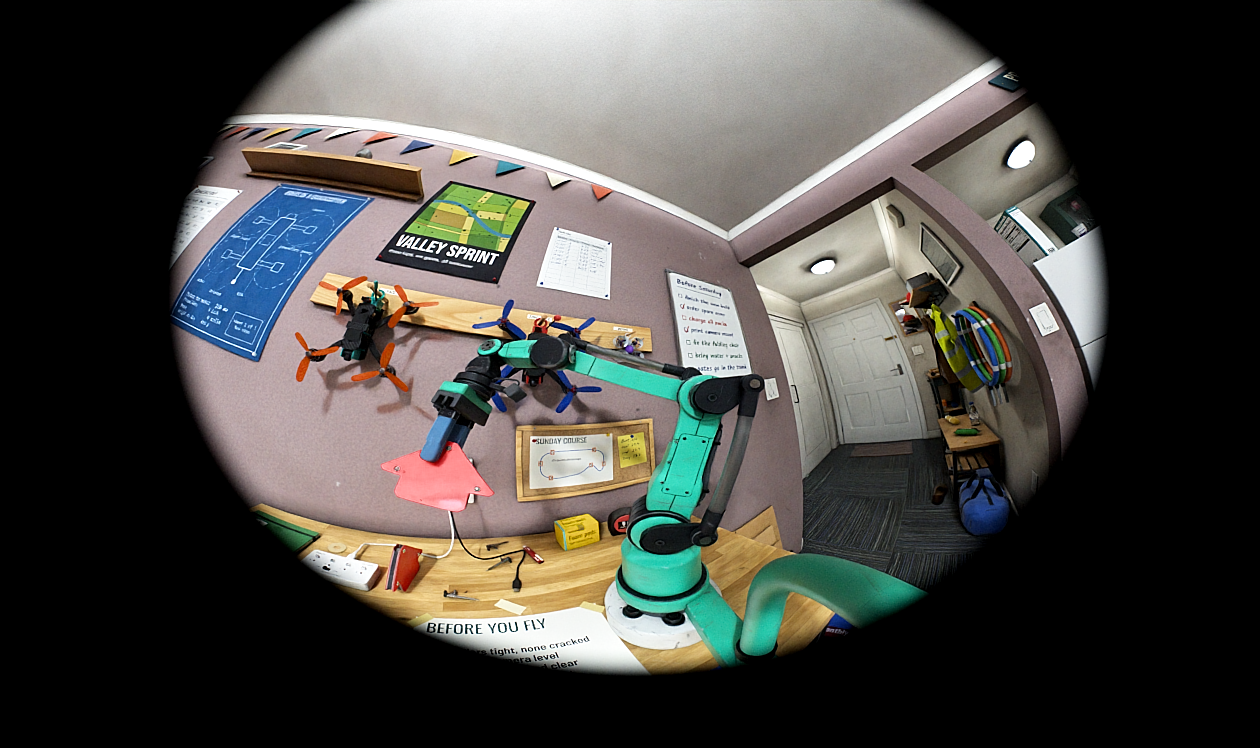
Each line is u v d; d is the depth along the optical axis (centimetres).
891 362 163.8
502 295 50.7
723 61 42.7
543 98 56.8
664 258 93.8
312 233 25.3
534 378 38.8
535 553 16.8
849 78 35.9
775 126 68.1
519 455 33.1
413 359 32.9
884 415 147.9
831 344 232.7
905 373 146.1
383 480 16.9
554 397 44.8
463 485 12.2
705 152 86.2
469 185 60.1
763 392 83.2
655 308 75.5
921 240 71.3
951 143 30.2
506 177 71.3
